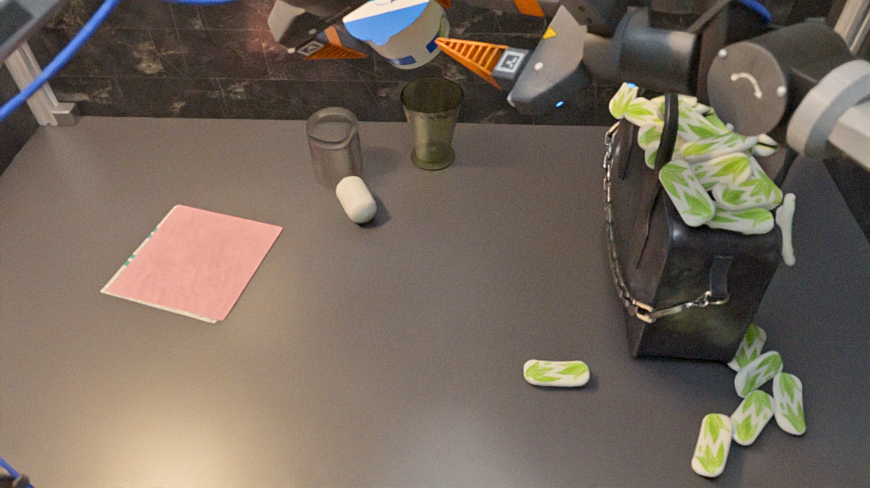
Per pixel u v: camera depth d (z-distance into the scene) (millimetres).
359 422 680
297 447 661
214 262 835
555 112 1017
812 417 680
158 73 998
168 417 686
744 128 380
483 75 535
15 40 299
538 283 809
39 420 685
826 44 358
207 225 882
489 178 947
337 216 895
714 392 701
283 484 635
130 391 708
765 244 601
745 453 653
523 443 662
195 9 917
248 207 909
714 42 392
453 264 832
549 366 710
